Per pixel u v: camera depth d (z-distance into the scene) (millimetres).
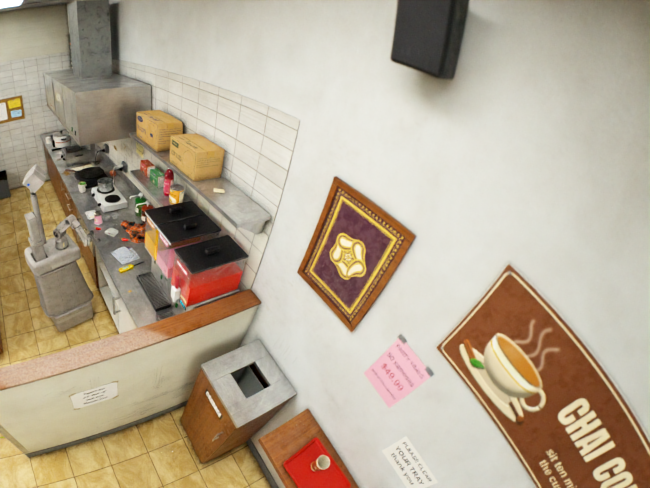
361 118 794
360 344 1046
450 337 629
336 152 956
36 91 4364
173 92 1935
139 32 2044
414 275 755
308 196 1173
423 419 734
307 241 1252
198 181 1689
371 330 981
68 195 3659
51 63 4132
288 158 1212
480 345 519
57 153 4187
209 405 1720
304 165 1139
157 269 2200
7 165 5035
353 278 1029
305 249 1277
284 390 1536
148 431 2339
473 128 431
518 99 276
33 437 1928
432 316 700
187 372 2000
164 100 2088
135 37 2134
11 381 1412
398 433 849
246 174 1534
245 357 1720
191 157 1623
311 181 1130
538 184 292
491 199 439
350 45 701
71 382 1564
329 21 725
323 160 1031
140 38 2068
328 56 806
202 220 1854
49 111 4666
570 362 225
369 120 766
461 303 587
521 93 262
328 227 1102
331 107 898
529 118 265
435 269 670
